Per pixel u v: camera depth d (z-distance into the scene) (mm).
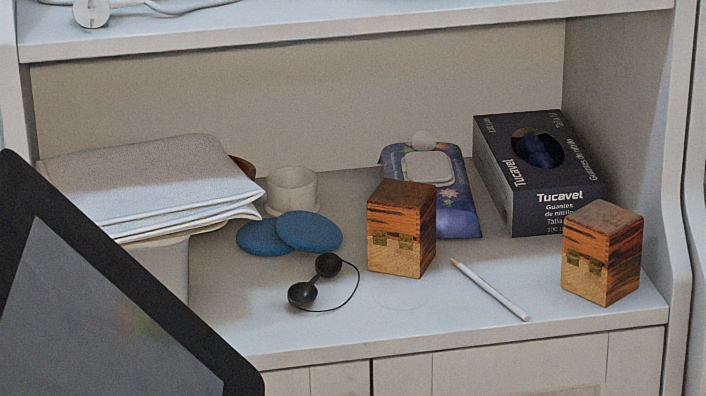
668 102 1698
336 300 1773
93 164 1720
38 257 852
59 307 836
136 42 1561
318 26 1588
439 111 2045
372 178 2032
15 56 1541
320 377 1711
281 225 1870
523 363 1752
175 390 878
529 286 1794
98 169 1711
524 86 2052
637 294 1776
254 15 1597
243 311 1756
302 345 1694
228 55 1957
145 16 1599
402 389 1738
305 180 1977
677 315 1756
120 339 866
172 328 921
